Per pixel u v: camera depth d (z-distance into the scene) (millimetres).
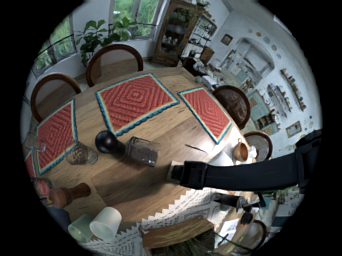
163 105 419
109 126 293
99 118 293
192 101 507
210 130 449
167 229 153
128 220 163
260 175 73
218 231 188
